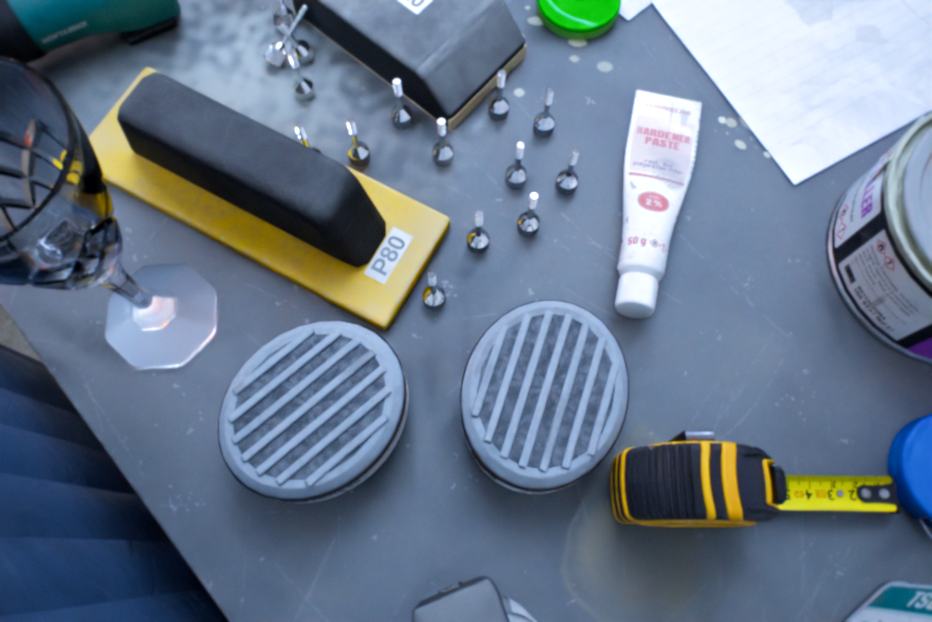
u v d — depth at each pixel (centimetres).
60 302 38.6
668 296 38.8
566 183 39.7
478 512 35.3
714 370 37.6
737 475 29.6
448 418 36.8
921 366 37.7
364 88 42.8
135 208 40.3
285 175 34.2
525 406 33.1
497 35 41.1
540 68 43.3
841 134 41.8
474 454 33.3
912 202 33.5
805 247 39.8
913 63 43.3
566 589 34.3
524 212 39.3
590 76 43.1
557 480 32.3
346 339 34.1
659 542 34.9
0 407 38.7
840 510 35.4
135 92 35.7
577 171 41.2
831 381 37.4
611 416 33.0
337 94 42.7
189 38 43.8
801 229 40.1
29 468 36.4
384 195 39.4
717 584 34.4
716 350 37.9
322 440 32.4
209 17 44.3
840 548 34.9
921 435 35.0
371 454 32.6
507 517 35.3
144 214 40.2
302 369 33.6
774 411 36.9
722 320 38.4
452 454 36.2
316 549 34.8
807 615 34.0
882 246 34.7
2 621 26.1
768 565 34.6
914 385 37.4
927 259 33.2
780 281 39.1
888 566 34.7
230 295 38.7
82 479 41.2
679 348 38.0
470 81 40.9
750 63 43.3
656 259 37.0
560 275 39.2
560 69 43.3
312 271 38.0
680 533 35.1
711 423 36.7
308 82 41.6
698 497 29.4
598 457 32.7
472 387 33.4
